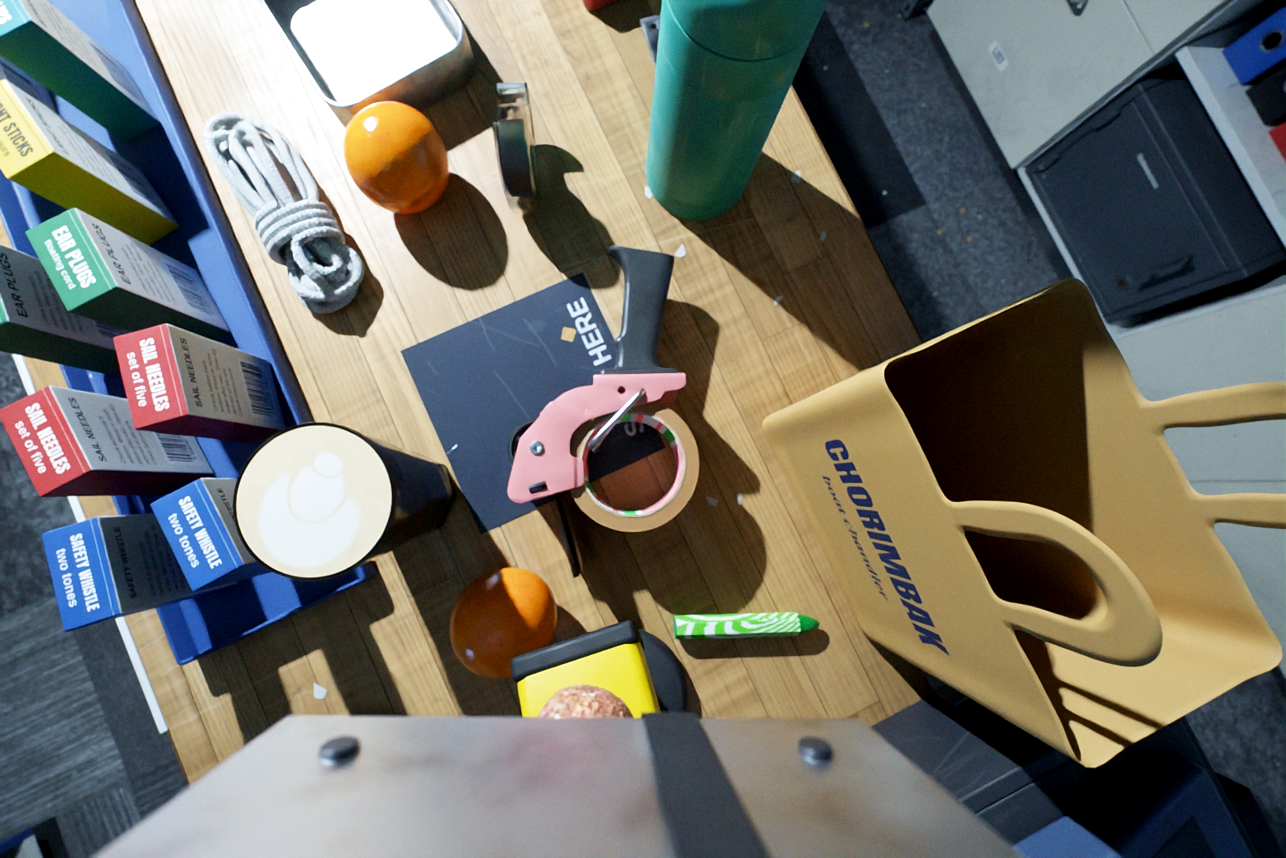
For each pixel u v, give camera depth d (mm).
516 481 368
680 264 452
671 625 423
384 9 457
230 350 380
